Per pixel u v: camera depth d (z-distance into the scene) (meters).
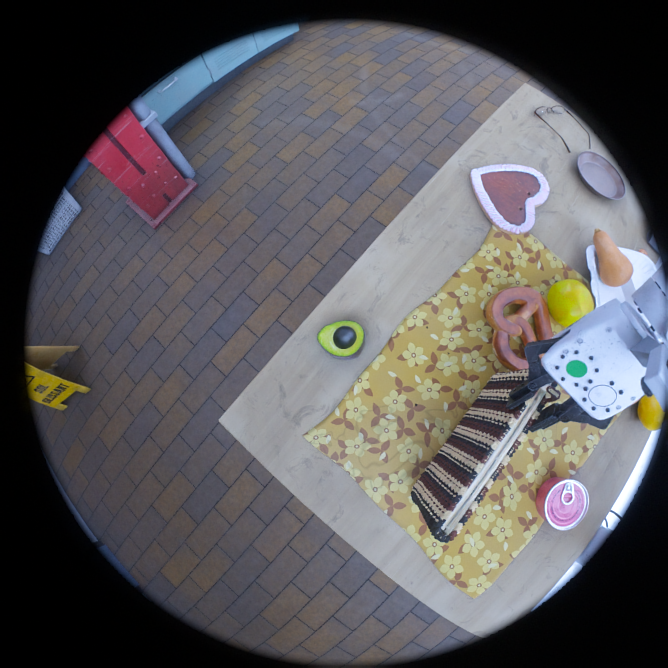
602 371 0.250
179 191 1.570
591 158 0.571
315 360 0.528
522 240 0.547
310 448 0.497
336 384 0.517
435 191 0.584
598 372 0.253
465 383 0.500
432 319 0.527
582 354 0.259
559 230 0.548
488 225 0.560
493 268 0.539
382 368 0.515
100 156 1.065
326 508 0.475
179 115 1.731
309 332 0.540
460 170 0.592
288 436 0.504
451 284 0.538
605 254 0.472
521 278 0.532
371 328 0.533
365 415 0.501
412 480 0.474
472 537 0.447
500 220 0.546
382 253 0.563
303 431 0.504
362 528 0.464
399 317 0.534
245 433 0.510
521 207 0.553
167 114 1.604
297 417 0.510
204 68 1.538
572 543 0.427
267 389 0.524
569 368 0.272
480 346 0.511
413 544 0.453
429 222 0.570
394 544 0.455
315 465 0.491
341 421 0.501
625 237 0.535
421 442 0.486
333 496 0.478
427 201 0.580
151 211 1.506
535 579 0.420
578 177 0.572
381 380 0.511
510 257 0.542
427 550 0.448
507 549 0.437
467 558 0.440
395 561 0.449
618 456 0.451
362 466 0.484
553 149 0.592
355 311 0.542
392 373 0.512
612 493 0.438
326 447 0.494
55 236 1.656
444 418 0.491
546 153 0.590
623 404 0.248
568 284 0.460
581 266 0.529
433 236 0.563
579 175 0.573
